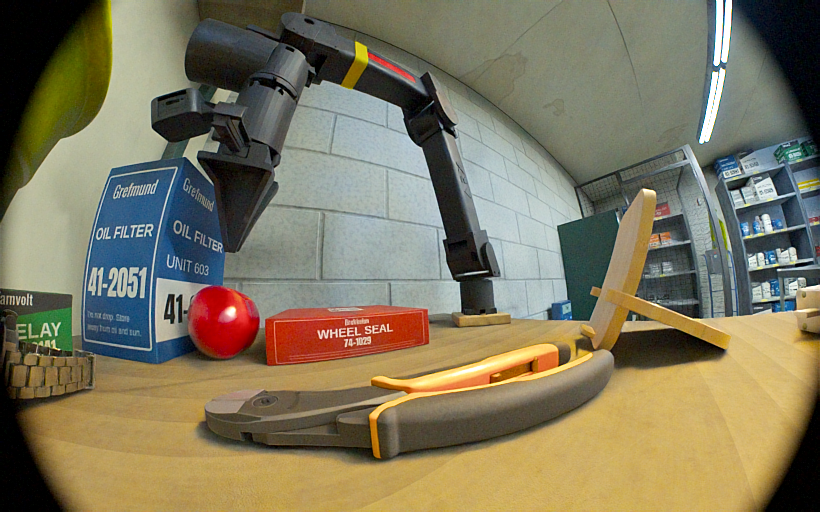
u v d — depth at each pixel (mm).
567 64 737
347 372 128
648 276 1734
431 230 678
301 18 104
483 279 324
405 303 584
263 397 59
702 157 901
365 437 51
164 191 99
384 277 563
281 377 111
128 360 69
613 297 96
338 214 523
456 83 989
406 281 602
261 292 399
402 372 128
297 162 476
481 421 53
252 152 107
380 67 196
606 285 146
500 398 57
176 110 74
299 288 445
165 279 102
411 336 194
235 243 136
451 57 850
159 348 88
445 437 52
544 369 96
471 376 82
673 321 65
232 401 52
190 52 56
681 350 66
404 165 662
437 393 63
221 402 50
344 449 54
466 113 955
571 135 1373
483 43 736
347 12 545
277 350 133
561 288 1215
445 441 52
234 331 127
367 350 170
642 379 60
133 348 74
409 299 593
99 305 60
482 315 294
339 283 499
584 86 853
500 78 964
